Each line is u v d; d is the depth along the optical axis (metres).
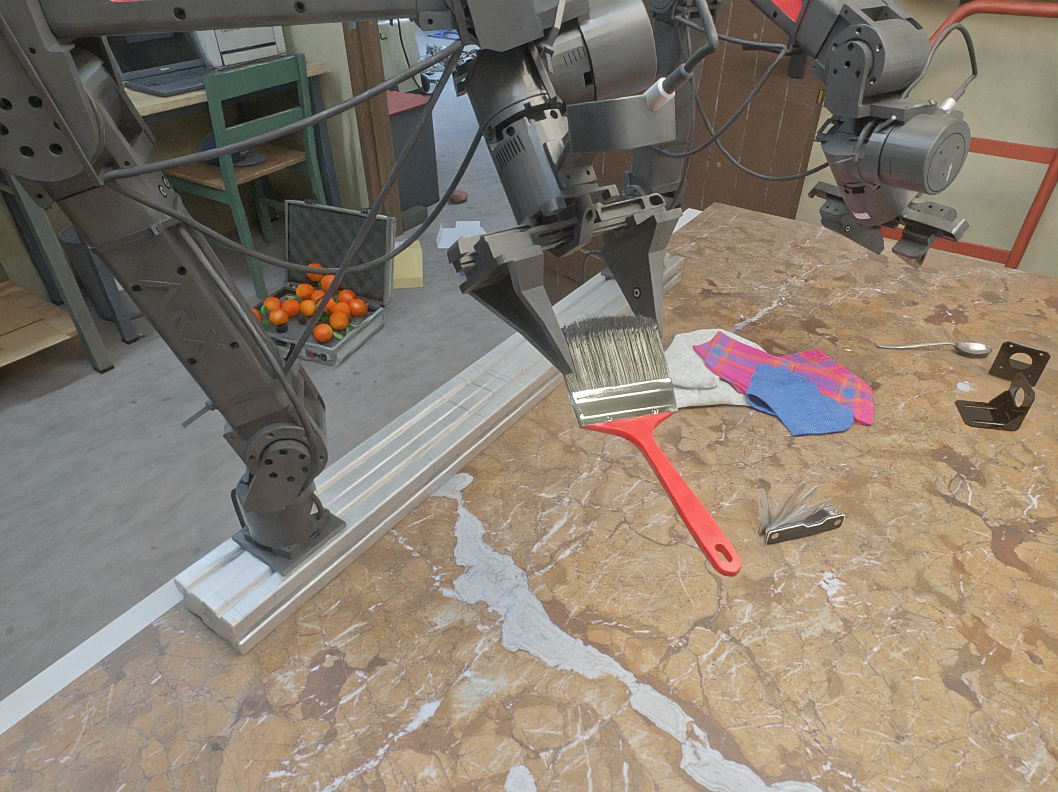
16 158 0.368
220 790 0.487
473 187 3.753
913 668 0.559
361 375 2.345
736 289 1.069
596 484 0.728
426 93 5.238
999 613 0.601
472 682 0.550
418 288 2.838
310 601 0.612
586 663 0.563
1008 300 1.037
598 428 0.429
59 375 2.350
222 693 0.544
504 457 0.762
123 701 0.540
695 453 0.766
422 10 0.392
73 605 1.612
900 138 0.602
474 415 0.756
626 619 0.596
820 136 0.670
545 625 0.591
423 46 6.809
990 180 1.705
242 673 0.558
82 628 1.563
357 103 0.393
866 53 0.595
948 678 0.553
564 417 0.818
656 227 0.452
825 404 0.819
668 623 0.593
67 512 1.846
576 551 0.656
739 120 1.772
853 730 0.519
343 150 3.005
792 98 1.650
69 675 0.561
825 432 0.789
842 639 0.580
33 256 2.615
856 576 0.632
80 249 2.443
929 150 0.583
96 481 1.940
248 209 3.338
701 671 0.557
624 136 0.360
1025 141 1.630
